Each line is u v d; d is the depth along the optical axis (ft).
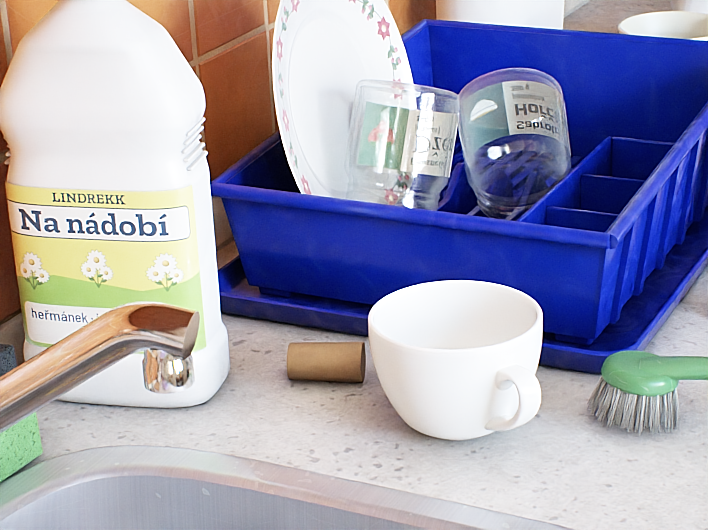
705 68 4.113
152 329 2.351
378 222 3.440
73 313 3.198
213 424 3.177
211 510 3.007
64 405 3.278
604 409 3.058
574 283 3.303
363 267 3.517
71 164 3.087
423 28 4.390
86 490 3.017
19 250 3.189
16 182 3.134
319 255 3.554
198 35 3.906
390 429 3.127
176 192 3.072
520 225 3.272
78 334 2.405
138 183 3.068
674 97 4.167
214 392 3.255
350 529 2.887
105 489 3.027
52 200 3.115
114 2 3.029
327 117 3.729
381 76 3.945
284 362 3.410
